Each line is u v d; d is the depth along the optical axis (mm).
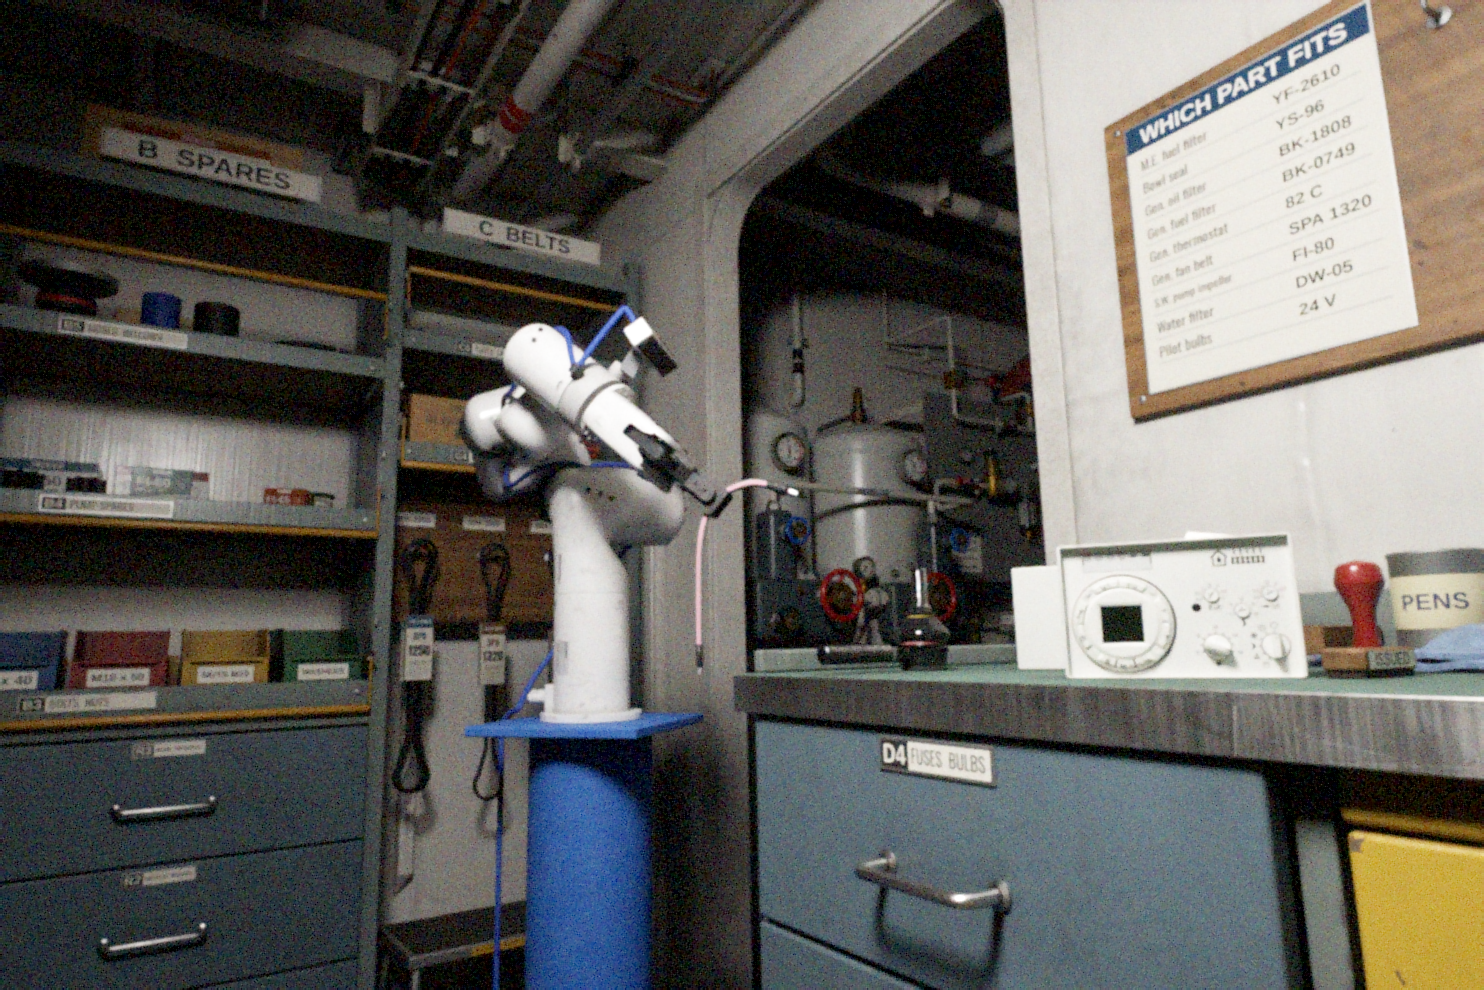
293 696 1810
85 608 1989
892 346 3421
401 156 2070
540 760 1060
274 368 1961
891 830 688
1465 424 853
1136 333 1136
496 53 1720
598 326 2560
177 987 1625
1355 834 437
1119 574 627
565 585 1110
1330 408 954
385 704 1901
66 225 1970
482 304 2465
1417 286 881
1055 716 564
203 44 1825
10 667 1592
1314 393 968
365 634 2050
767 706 828
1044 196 1285
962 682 631
